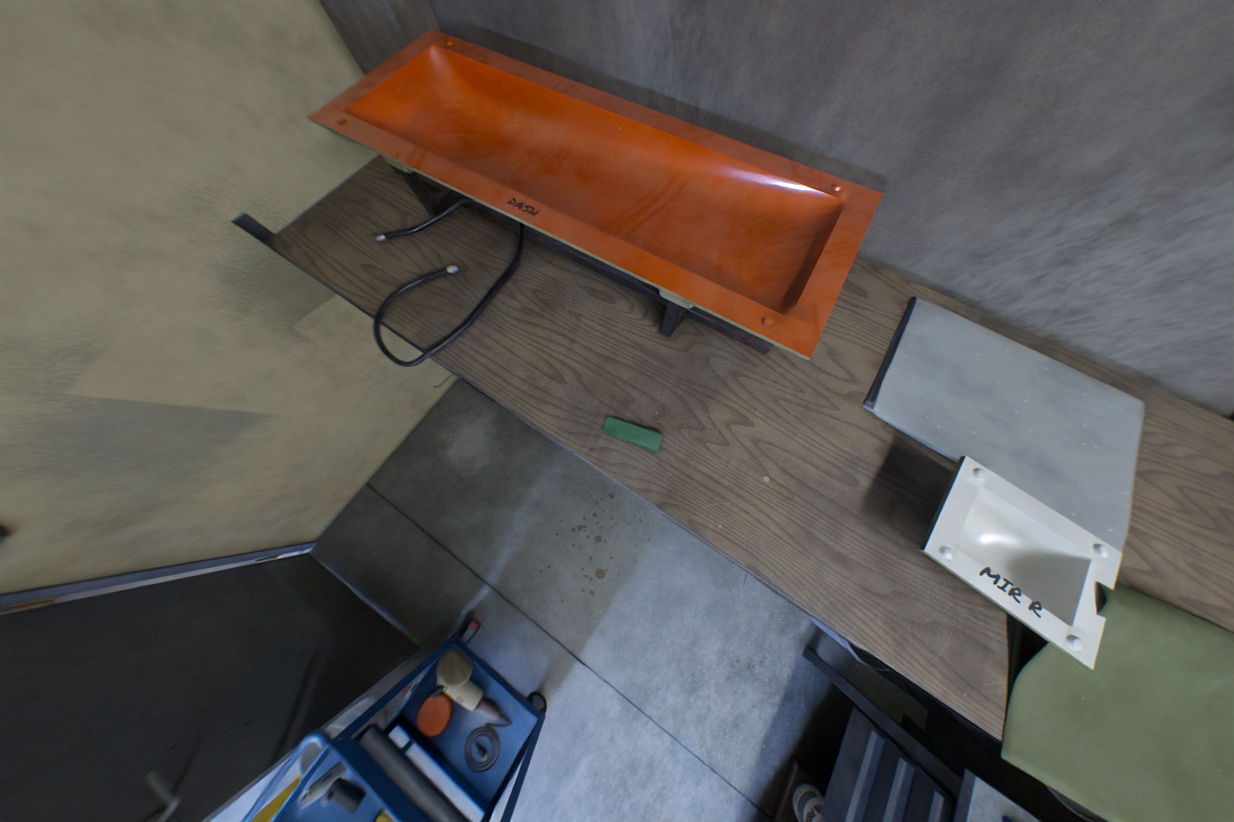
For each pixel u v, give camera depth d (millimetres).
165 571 1274
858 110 538
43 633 954
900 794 1006
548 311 668
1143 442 563
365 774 900
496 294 684
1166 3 339
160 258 862
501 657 1692
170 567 1282
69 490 944
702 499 538
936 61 452
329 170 1064
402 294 686
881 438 570
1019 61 416
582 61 723
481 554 1861
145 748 867
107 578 1125
